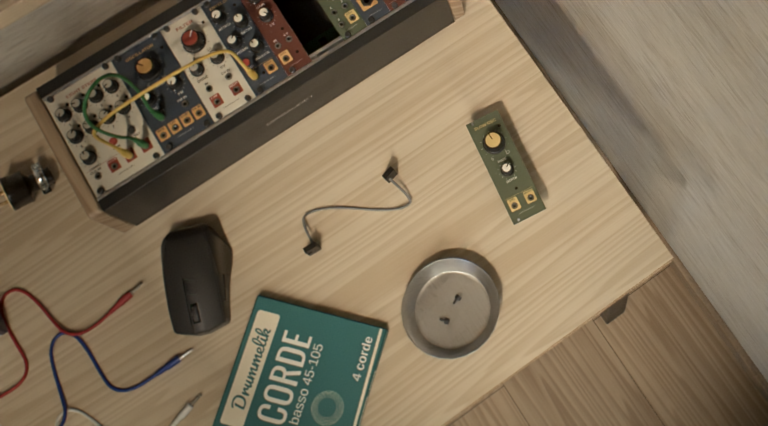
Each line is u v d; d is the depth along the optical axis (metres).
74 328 1.248
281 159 1.313
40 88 1.241
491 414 1.949
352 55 1.259
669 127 1.405
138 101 1.236
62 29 1.379
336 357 1.223
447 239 1.280
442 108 1.334
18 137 1.323
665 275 2.029
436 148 1.317
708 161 1.322
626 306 2.011
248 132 1.256
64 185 1.303
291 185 1.302
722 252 1.579
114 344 1.242
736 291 1.660
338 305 1.255
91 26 1.412
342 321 1.236
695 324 2.000
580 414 1.948
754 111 1.034
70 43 1.414
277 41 1.260
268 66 1.248
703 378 1.968
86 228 1.286
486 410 1.951
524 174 1.278
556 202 1.295
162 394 1.223
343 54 1.253
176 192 1.271
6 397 1.223
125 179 1.207
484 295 1.256
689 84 1.189
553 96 1.338
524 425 1.942
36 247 1.279
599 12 1.376
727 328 1.930
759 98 0.996
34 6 0.885
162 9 1.378
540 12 1.758
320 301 1.257
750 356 1.904
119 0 1.403
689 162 1.421
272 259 1.273
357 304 1.256
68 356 1.237
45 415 1.216
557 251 1.275
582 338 1.992
